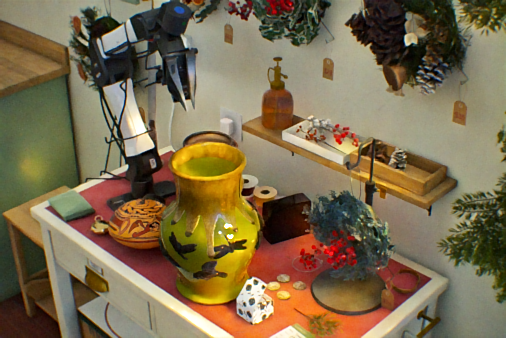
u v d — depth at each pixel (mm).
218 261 1595
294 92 1941
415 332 1786
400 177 1633
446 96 1613
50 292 2761
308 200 1886
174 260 1630
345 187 1935
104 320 2169
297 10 1743
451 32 1437
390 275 1779
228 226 1597
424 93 1533
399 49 1582
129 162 2014
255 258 1846
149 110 2313
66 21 2605
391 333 1625
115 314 2194
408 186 1626
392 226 1867
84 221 1991
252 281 1637
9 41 2926
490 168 1597
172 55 1650
